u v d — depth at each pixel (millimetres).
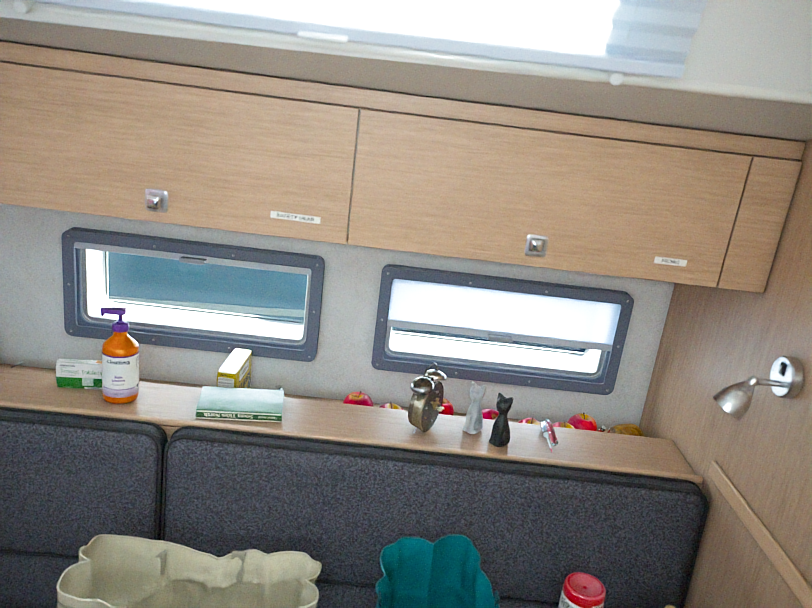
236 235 1800
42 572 1538
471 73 1140
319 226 1365
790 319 1312
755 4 1009
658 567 1544
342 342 1891
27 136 1314
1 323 1876
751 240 1372
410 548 1448
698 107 1188
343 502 1497
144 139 1315
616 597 1564
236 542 1521
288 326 2001
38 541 1519
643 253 1380
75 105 1297
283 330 1969
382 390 1934
